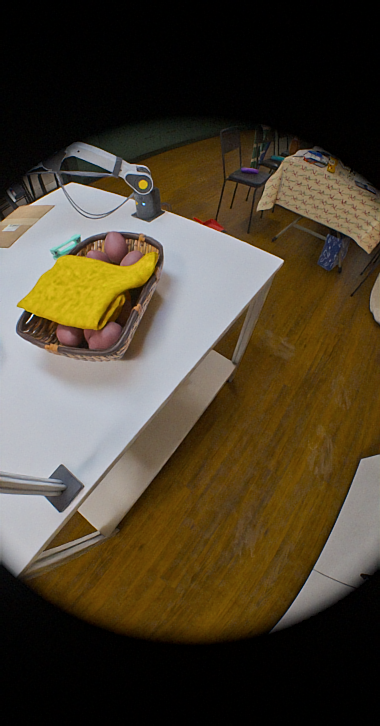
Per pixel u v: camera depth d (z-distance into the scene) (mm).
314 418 1305
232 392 1369
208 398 1101
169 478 1151
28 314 446
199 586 938
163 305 581
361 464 1071
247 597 915
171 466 1177
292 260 1944
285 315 1649
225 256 674
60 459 410
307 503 1102
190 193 2477
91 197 854
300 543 1019
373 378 1432
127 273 485
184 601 907
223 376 1155
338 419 1304
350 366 1468
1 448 413
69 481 382
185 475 1159
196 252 680
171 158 3060
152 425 1037
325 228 2235
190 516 1075
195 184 2600
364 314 1686
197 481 1148
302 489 1133
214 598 914
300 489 1133
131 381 484
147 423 456
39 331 480
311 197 1470
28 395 464
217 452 1213
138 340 531
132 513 1074
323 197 1420
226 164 2974
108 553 989
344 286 1821
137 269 489
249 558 993
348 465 1186
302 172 1367
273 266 660
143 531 1039
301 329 1595
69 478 385
